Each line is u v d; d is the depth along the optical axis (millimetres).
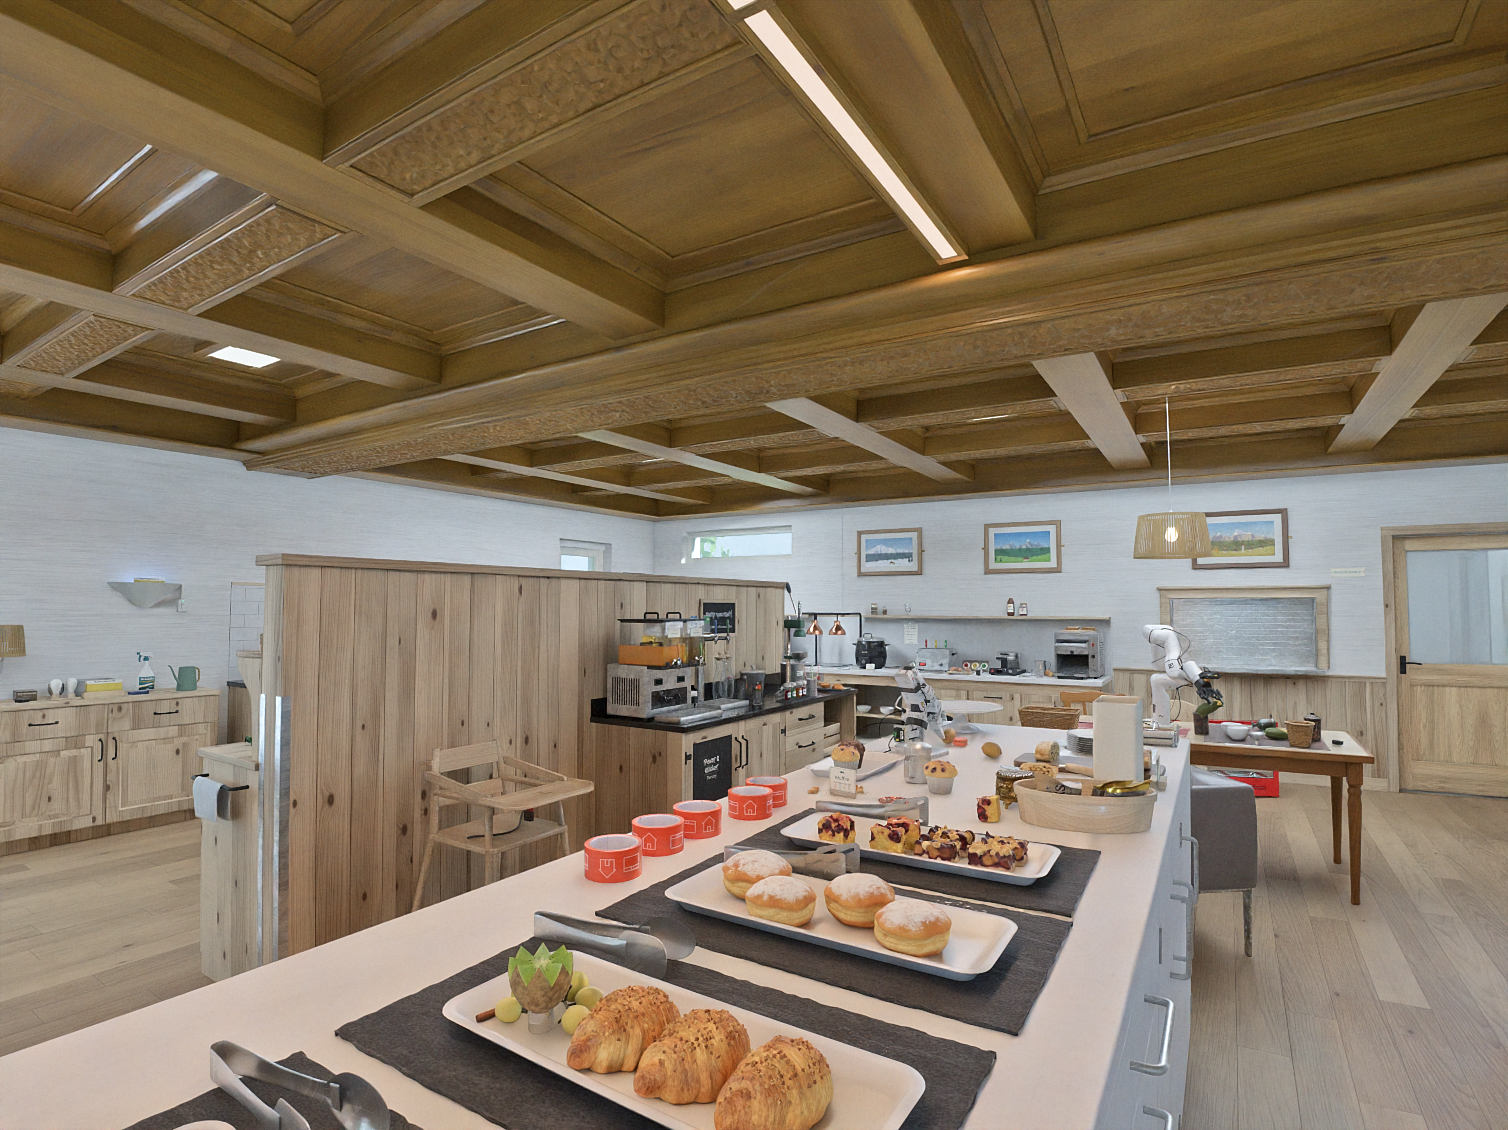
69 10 1553
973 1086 666
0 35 1514
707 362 3385
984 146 1984
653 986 808
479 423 4272
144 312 3074
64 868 4016
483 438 4657
